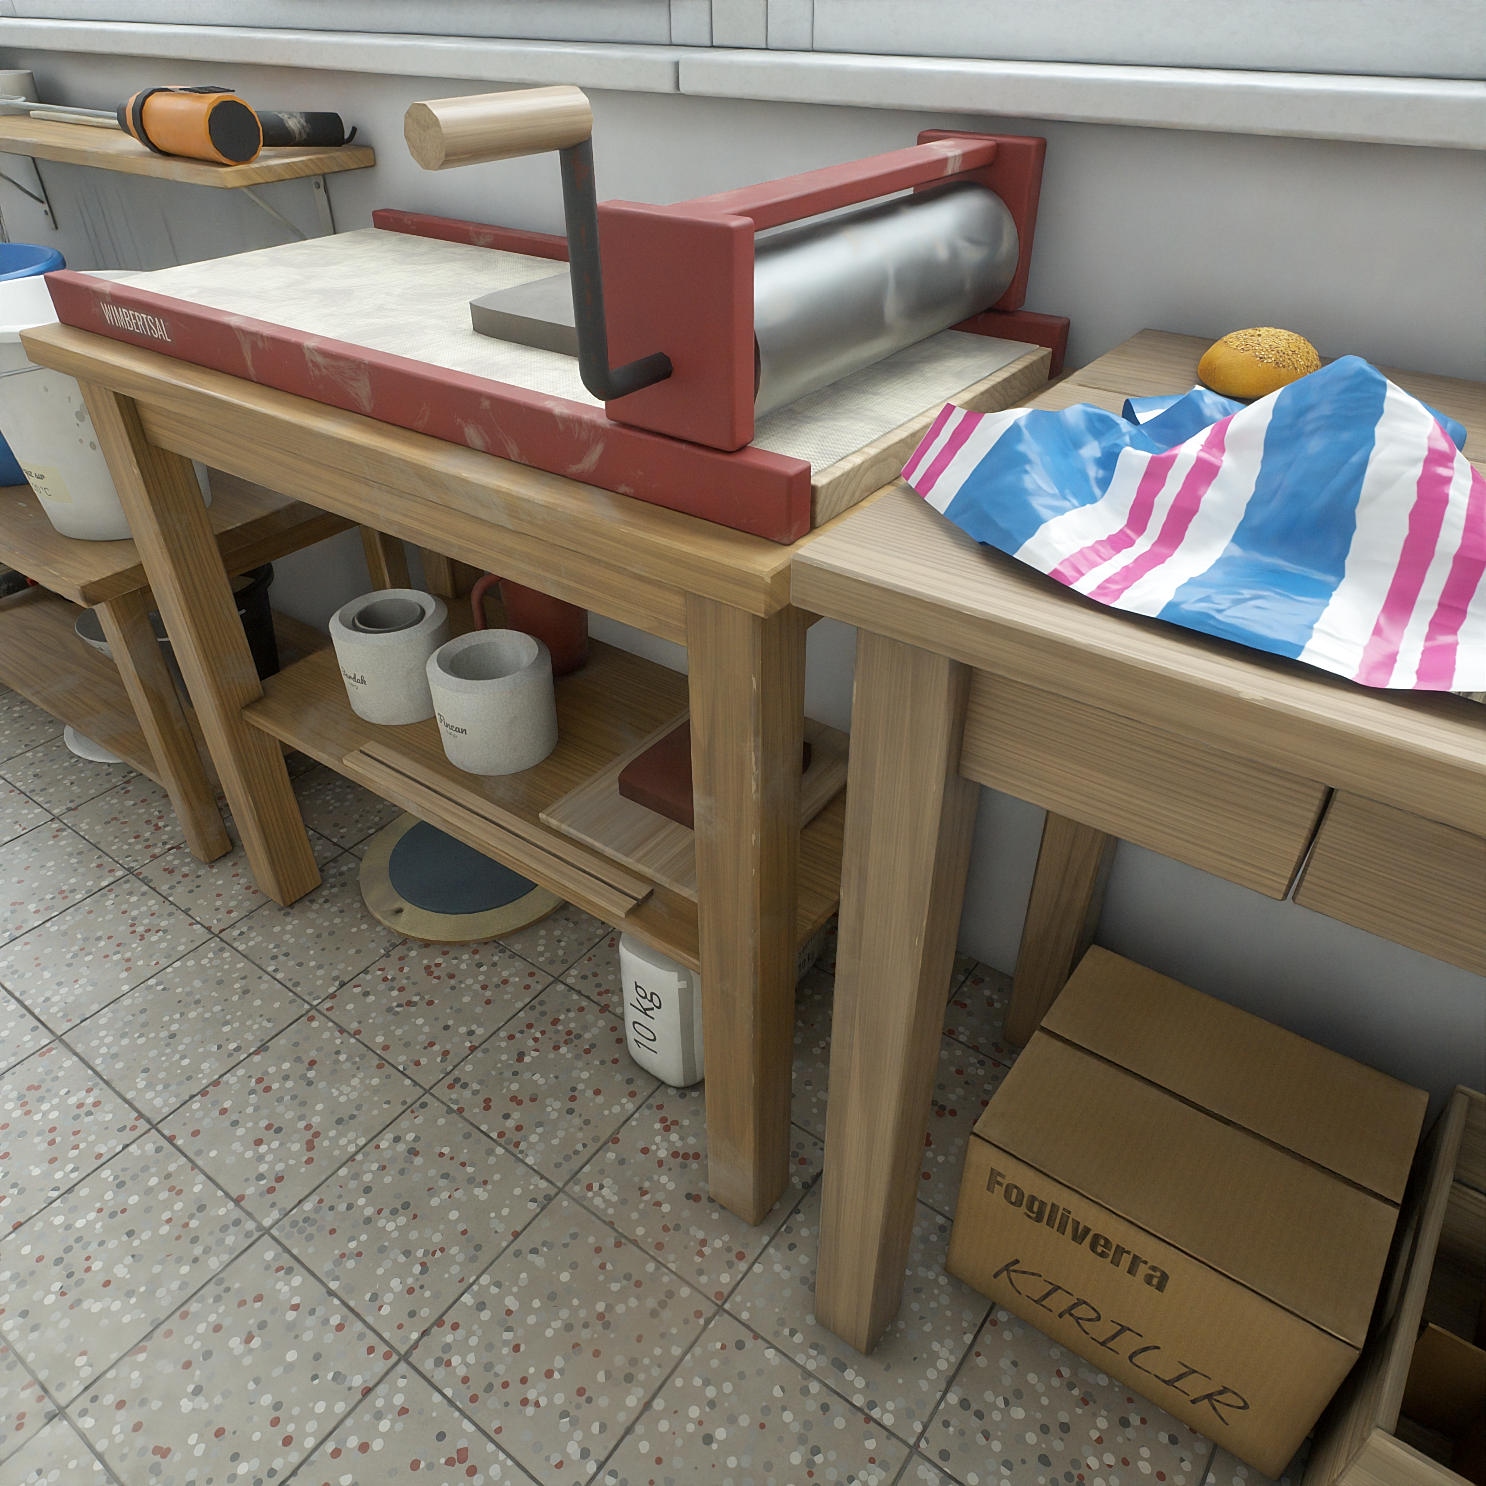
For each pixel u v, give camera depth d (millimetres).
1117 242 860
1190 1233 823
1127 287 872
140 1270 1031
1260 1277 796
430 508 849
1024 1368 955
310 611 1928
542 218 1193
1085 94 789
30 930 1396
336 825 1560
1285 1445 852
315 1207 1082
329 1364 961
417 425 791
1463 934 478
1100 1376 949
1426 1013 1019
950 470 569
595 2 1092
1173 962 1166
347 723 1237
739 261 576
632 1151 1131
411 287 1027
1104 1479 885
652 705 1264
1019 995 1192
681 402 635
